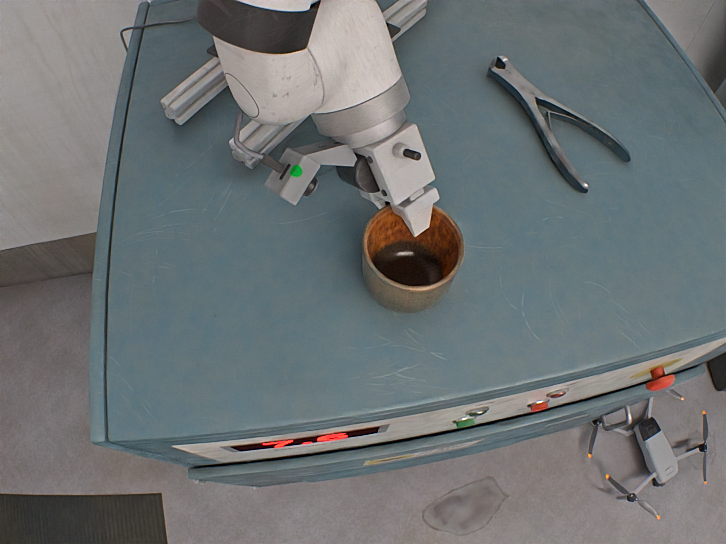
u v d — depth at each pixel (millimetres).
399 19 620
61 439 1312
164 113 576
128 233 500
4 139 942
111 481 1271
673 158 573
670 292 486
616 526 1244
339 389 437
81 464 1284
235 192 525
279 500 1280
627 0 742
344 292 478
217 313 464
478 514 1273
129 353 443
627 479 1308
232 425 419
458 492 1302
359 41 318
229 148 551
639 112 606
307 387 437
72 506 1219
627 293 485
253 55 270
